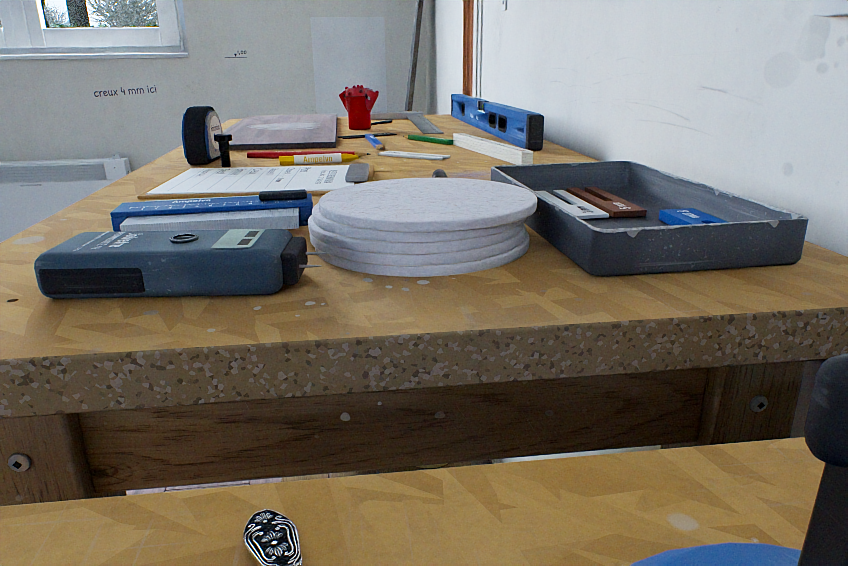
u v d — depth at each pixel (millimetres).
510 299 341
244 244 351
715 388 394
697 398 406
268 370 295
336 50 2414
